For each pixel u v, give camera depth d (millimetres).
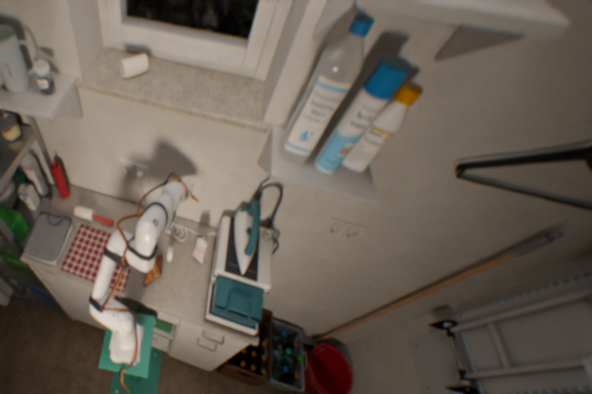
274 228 1124
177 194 839
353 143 614
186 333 1244
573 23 473
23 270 1590
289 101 723
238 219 1023
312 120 611
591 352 716
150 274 1078
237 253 979
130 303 1167
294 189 939
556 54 507
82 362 1796
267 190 981
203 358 1521
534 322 839
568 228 742
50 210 1267
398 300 1225
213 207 1147
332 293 1353
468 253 910
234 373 1635
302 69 657
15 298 1999
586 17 464
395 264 1058
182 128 896
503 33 431
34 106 796
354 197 656
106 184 1265
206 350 1363
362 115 563
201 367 1733
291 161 709
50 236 1162
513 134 621
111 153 1095
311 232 1073
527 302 866
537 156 618
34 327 1899
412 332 1287
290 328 1751
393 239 967
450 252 930
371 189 667
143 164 1084
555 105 561
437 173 742
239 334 1008
